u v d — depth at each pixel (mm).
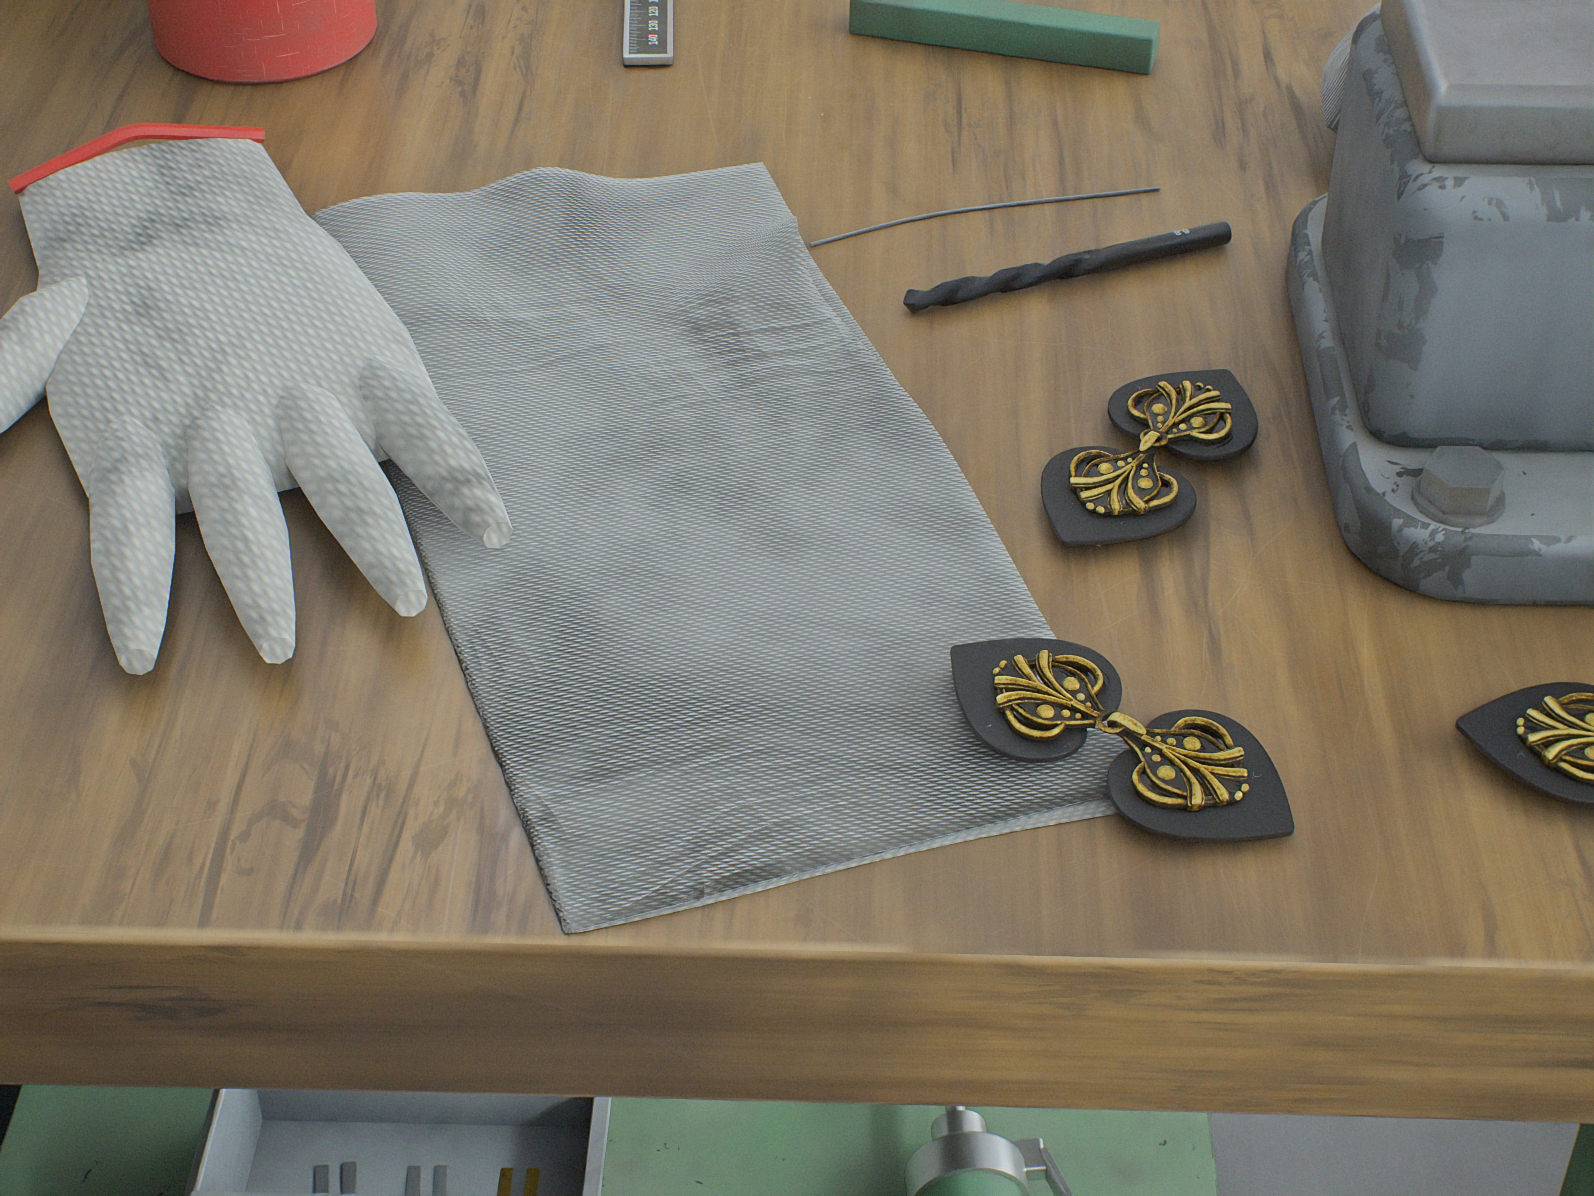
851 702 589
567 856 551
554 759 574
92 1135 1339
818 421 674
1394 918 539
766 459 661
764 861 549
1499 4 617
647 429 671
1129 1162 1325
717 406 679
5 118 803
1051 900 543
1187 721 572
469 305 712
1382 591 623
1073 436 673
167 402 654
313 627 613
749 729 581
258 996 547
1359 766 575
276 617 591
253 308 686
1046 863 552
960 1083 557
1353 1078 552
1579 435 627
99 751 579
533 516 642
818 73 827
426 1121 1338
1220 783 560
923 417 675
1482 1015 538
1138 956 532
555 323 710
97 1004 550
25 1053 560
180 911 541
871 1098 561
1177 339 708
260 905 542
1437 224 592
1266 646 607
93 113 806
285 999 547
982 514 643
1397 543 615
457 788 570
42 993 548
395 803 566
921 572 625
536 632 608
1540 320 607
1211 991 536
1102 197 767
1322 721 587
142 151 757
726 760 574
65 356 678
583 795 565
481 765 576
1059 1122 1345
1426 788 570
